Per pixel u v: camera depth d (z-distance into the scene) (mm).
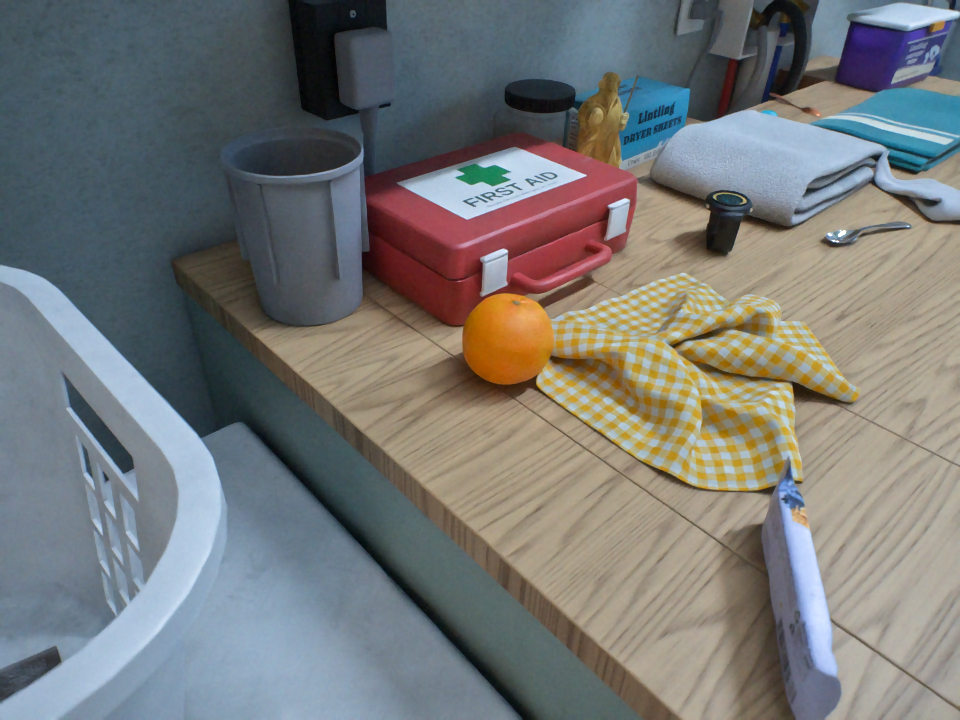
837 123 1104
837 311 710
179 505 319
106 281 728
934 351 659
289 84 762
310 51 723
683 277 756
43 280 470
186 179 735
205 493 325
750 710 384
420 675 542
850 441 557
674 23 1156
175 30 664
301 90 766
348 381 602
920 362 644
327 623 575
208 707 519
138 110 674
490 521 483
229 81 718
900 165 1012
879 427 572
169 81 681
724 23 1211
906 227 868
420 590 599
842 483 521
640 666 402
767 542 446
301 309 653
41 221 663
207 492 325
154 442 351
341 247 633
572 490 508
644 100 976
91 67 633
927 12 1320
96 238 702
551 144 829
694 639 417
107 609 550
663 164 931
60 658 538
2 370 500
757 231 851
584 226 726
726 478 520
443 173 750
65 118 638
